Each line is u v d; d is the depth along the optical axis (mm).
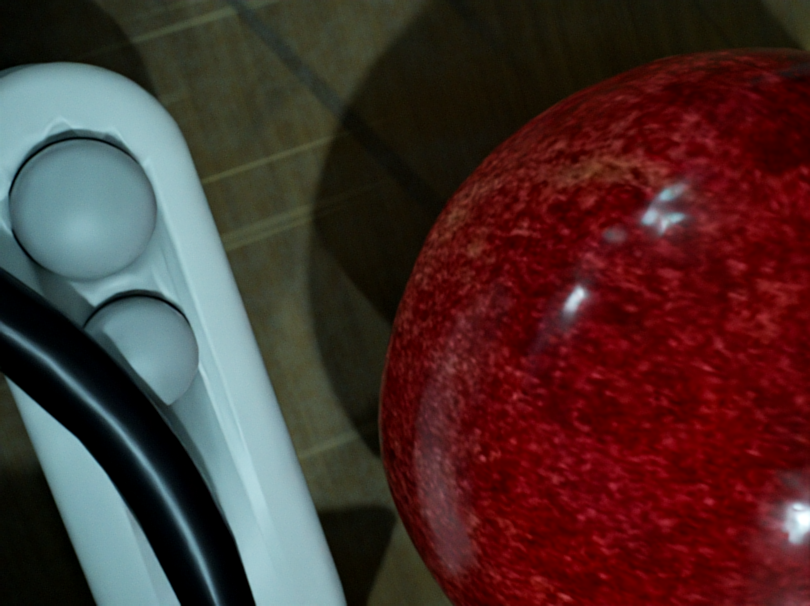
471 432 167
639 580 159
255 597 188
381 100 223
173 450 168
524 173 175
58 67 175
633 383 156
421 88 224
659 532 156
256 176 219
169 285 179
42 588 219
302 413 227
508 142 188
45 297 174
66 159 167
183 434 182
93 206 167
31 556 218
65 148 168
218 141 216
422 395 176
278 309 223
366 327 228
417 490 180
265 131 218
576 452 158
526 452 161
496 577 170
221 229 219
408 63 223
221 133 216
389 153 225
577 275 161
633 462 156
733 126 166
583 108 180
